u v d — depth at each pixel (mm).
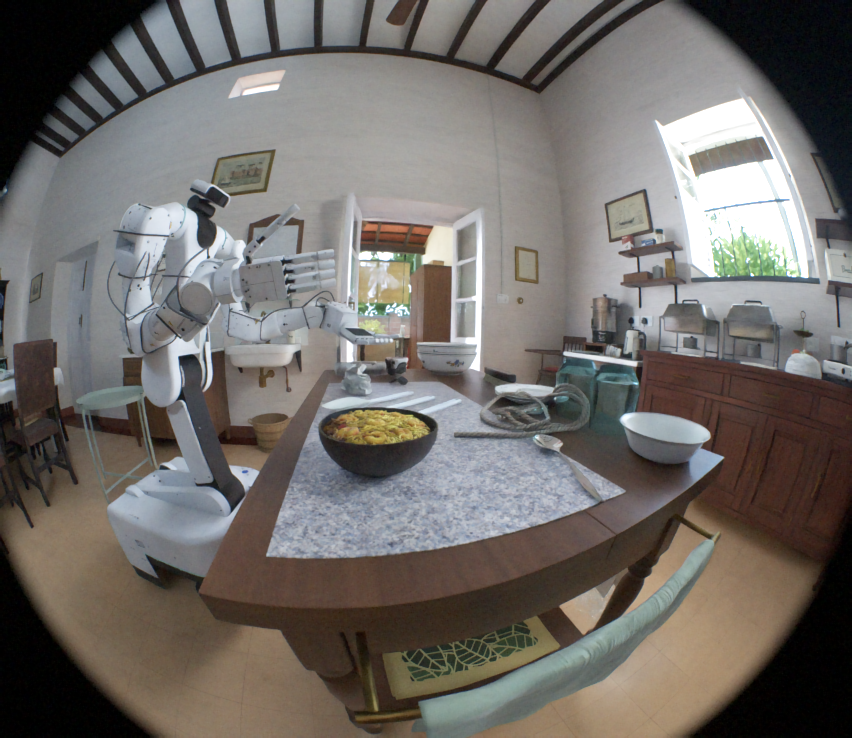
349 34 1532
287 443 365
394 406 549
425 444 271
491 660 380
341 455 250
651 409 1328
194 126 1527
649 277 1605
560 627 442
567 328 2757
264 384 1936
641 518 184
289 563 153
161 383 571
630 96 1178
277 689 340
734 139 583
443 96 2116
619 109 1379
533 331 2700
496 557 171
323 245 2143
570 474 286
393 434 275
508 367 2685
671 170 1084
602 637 120
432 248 5180
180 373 624
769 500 451
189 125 1500
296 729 216
